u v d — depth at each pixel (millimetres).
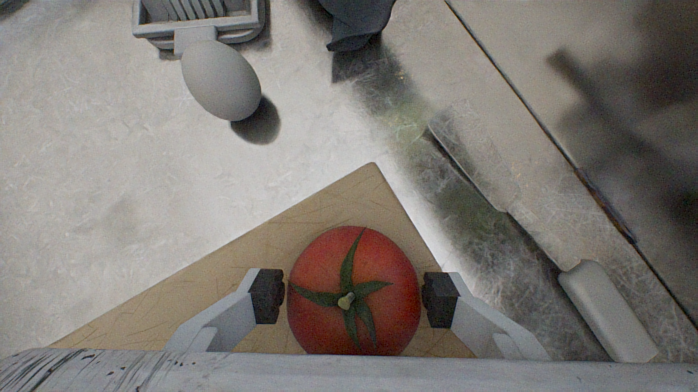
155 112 188
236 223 174
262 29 196
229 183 178
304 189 176
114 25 200
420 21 194
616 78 128
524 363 64
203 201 177
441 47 190
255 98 162
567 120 161
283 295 116
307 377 59
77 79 194
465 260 166
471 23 187
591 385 58
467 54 188
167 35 184
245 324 99
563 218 169
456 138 170
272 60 192
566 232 167
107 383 58
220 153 182
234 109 155
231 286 152
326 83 188
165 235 174
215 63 134
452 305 98
